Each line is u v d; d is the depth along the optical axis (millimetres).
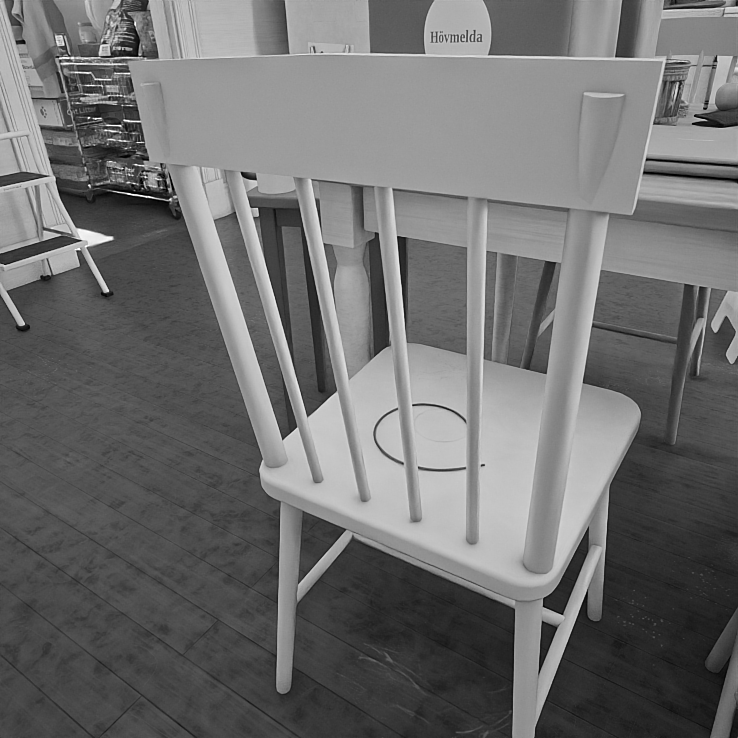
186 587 1156
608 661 997
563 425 472
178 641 1055
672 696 942
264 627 1074
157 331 2137
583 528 651
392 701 950
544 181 369
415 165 402
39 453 1540
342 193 888
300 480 722
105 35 3100
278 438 728
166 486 1413
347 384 588
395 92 386
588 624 1058
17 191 2473
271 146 454
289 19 3082
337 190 891
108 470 1471
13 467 1494
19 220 2508
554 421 472
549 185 369
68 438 1592
